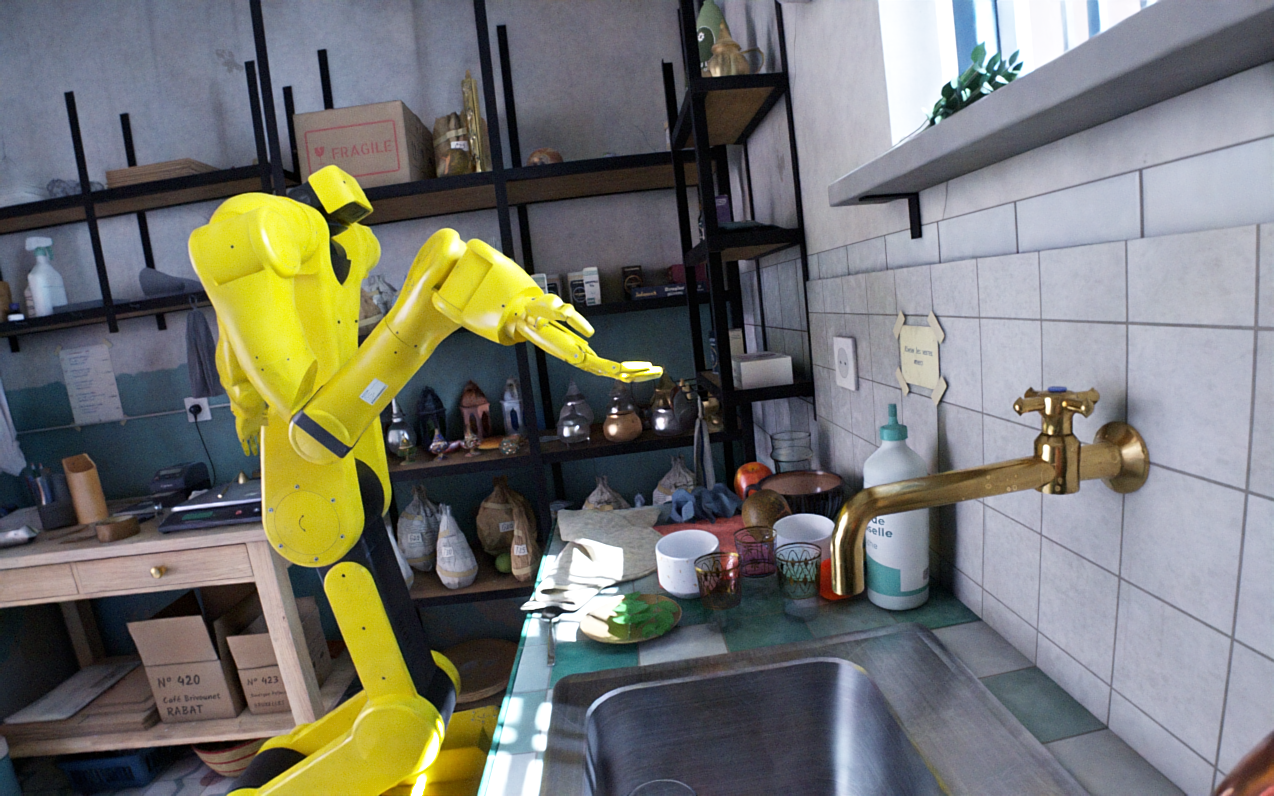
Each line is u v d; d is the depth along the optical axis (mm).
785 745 659
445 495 2118
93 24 1771
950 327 684
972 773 459
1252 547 344
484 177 1587
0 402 1710
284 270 754
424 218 1967
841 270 1035
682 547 883
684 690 644
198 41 1811
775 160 1328
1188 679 398
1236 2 246
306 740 1186
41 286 1746
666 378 1965
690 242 1610
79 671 1911
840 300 1026
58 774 1780
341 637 2171
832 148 991
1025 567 588
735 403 1240
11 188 1649
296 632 1581
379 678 1044
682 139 1471
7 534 1526
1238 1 245
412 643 1092
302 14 1827
